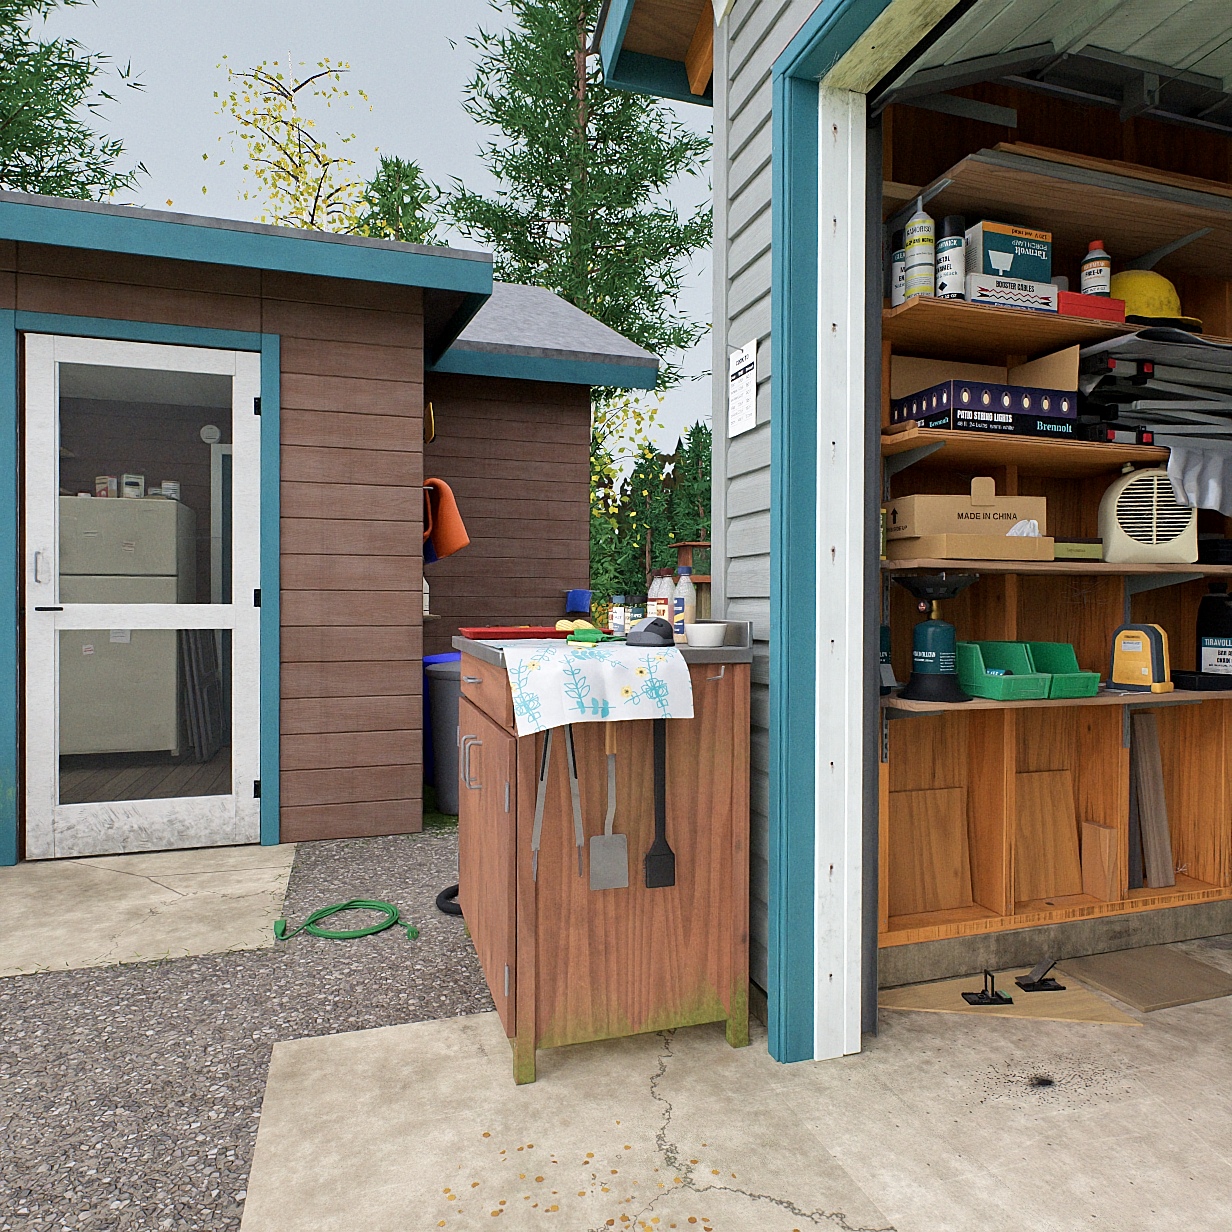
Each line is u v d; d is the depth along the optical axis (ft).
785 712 5.862
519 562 20.836
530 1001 5.631
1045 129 8.058
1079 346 7.142
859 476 5.967
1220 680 7.146
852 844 5.971
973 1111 5.340
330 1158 4.866
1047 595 8.105
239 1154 4.898
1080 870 8.030
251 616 11.111
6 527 10.211
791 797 5.880
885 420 7.008
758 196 6.409
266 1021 6.457
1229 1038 6.255
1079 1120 5.251
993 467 7.537
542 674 5.398
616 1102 5.423
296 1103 5.400
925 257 6.224
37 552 10.284
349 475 11.452
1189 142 8.531
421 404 11.733
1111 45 6.492
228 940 8.006
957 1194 4.587
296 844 11.203
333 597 11.400
